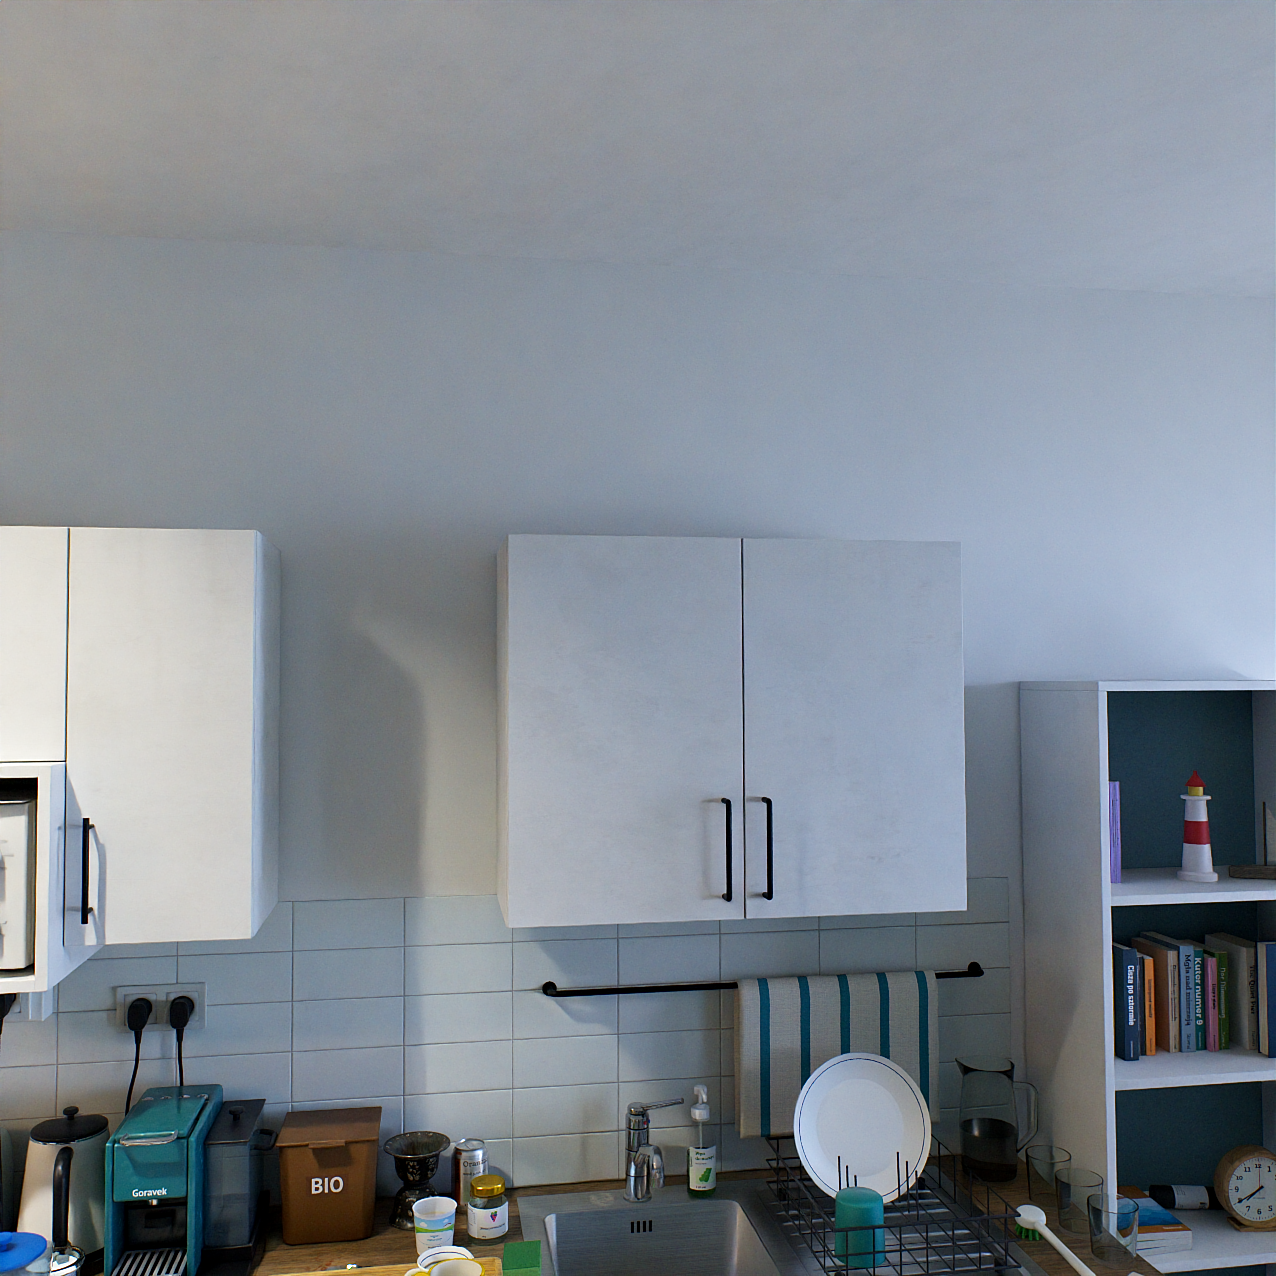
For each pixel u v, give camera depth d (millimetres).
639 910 1997
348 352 2279
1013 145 1860
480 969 2267
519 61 1601
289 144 1845
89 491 2191
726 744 2034
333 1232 2045
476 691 2294
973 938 2434
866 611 2085
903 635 2094
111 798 1866
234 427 2239
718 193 2039
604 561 2011
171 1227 1957
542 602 1991
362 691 2258
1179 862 2516
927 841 2086
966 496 2478
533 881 1970
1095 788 2192
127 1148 1878
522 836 1970
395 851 2257
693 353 2393
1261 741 2530
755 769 2040
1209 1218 2347
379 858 2251
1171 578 2548
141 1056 2161
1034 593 2494
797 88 1677
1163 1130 2485
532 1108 2273
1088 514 2522
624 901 1994
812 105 1727
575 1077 2289
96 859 1859
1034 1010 2412
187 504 2219
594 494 2348
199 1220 1930
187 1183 1895
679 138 1831
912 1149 2188
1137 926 2494
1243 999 2358
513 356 2332
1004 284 2511
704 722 2029
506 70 1624
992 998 2436
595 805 1992
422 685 2277
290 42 1551
